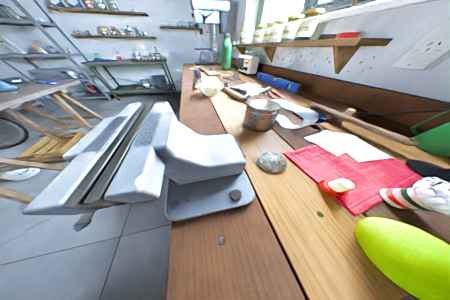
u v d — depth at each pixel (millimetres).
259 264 121
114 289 558
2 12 1565
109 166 73
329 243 135
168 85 2732
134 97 2679
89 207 64
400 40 337
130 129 110
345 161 229
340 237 139
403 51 336
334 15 447
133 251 663
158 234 724
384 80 382
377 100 390
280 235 140
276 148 262
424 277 85
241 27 1190
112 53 2193
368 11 366
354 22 417
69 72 2091
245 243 134
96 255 649
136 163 76
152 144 90
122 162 77
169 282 112
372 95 398
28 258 640
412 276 88
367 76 416
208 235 140
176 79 2812
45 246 676
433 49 277
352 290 109
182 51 2386
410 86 338
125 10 1814
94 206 64
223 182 182
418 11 302
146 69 2516
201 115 386
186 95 546
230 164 149
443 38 264
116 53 2205
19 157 987
